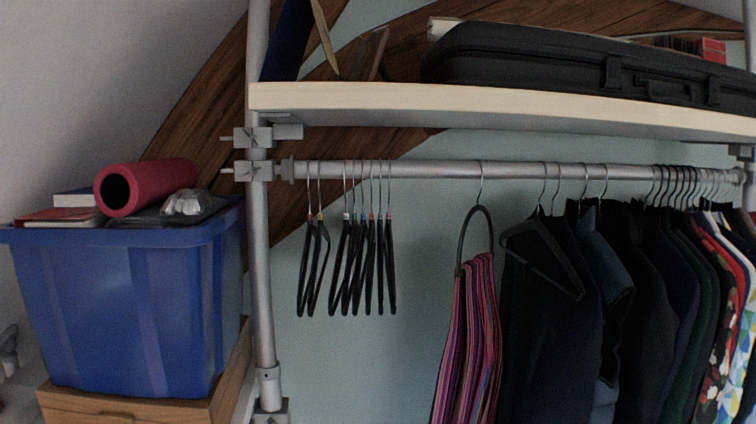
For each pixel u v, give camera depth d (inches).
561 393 26.81
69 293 19.82
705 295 26.87
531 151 44.37
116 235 19.40
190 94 37.22
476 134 43.31
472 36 24.10
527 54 24.55
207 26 31.99
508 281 40.71
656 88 26.31
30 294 19.72
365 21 40.33
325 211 42.21
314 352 43.91
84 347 20.56
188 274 21.00
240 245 32.70
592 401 27.85
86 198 24.11
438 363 46.04
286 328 43.16
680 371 28.47
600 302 25.58
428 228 43.86
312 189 40.32
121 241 19.48
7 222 20.75
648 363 26.61
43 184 22.94
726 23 44.67
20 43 13.96
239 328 33.34
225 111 37.93
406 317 44.79
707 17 44.12
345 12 39.94
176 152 37.72
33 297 19.78
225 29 35.91
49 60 16.68
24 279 19.50
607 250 28.70
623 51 25.62
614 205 33.15
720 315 27.50
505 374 39.47
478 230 44.64
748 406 29.11
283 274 42.41
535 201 45.14
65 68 18.38
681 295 28.09
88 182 29.60
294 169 29.12
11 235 18.39
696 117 22.95
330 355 44.20
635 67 25.78
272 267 42.17
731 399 28.95
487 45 24.06
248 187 28.85
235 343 30.12
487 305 33.33
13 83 15.04
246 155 28.66
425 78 30.96
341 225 42.60
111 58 22.15
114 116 27.36
